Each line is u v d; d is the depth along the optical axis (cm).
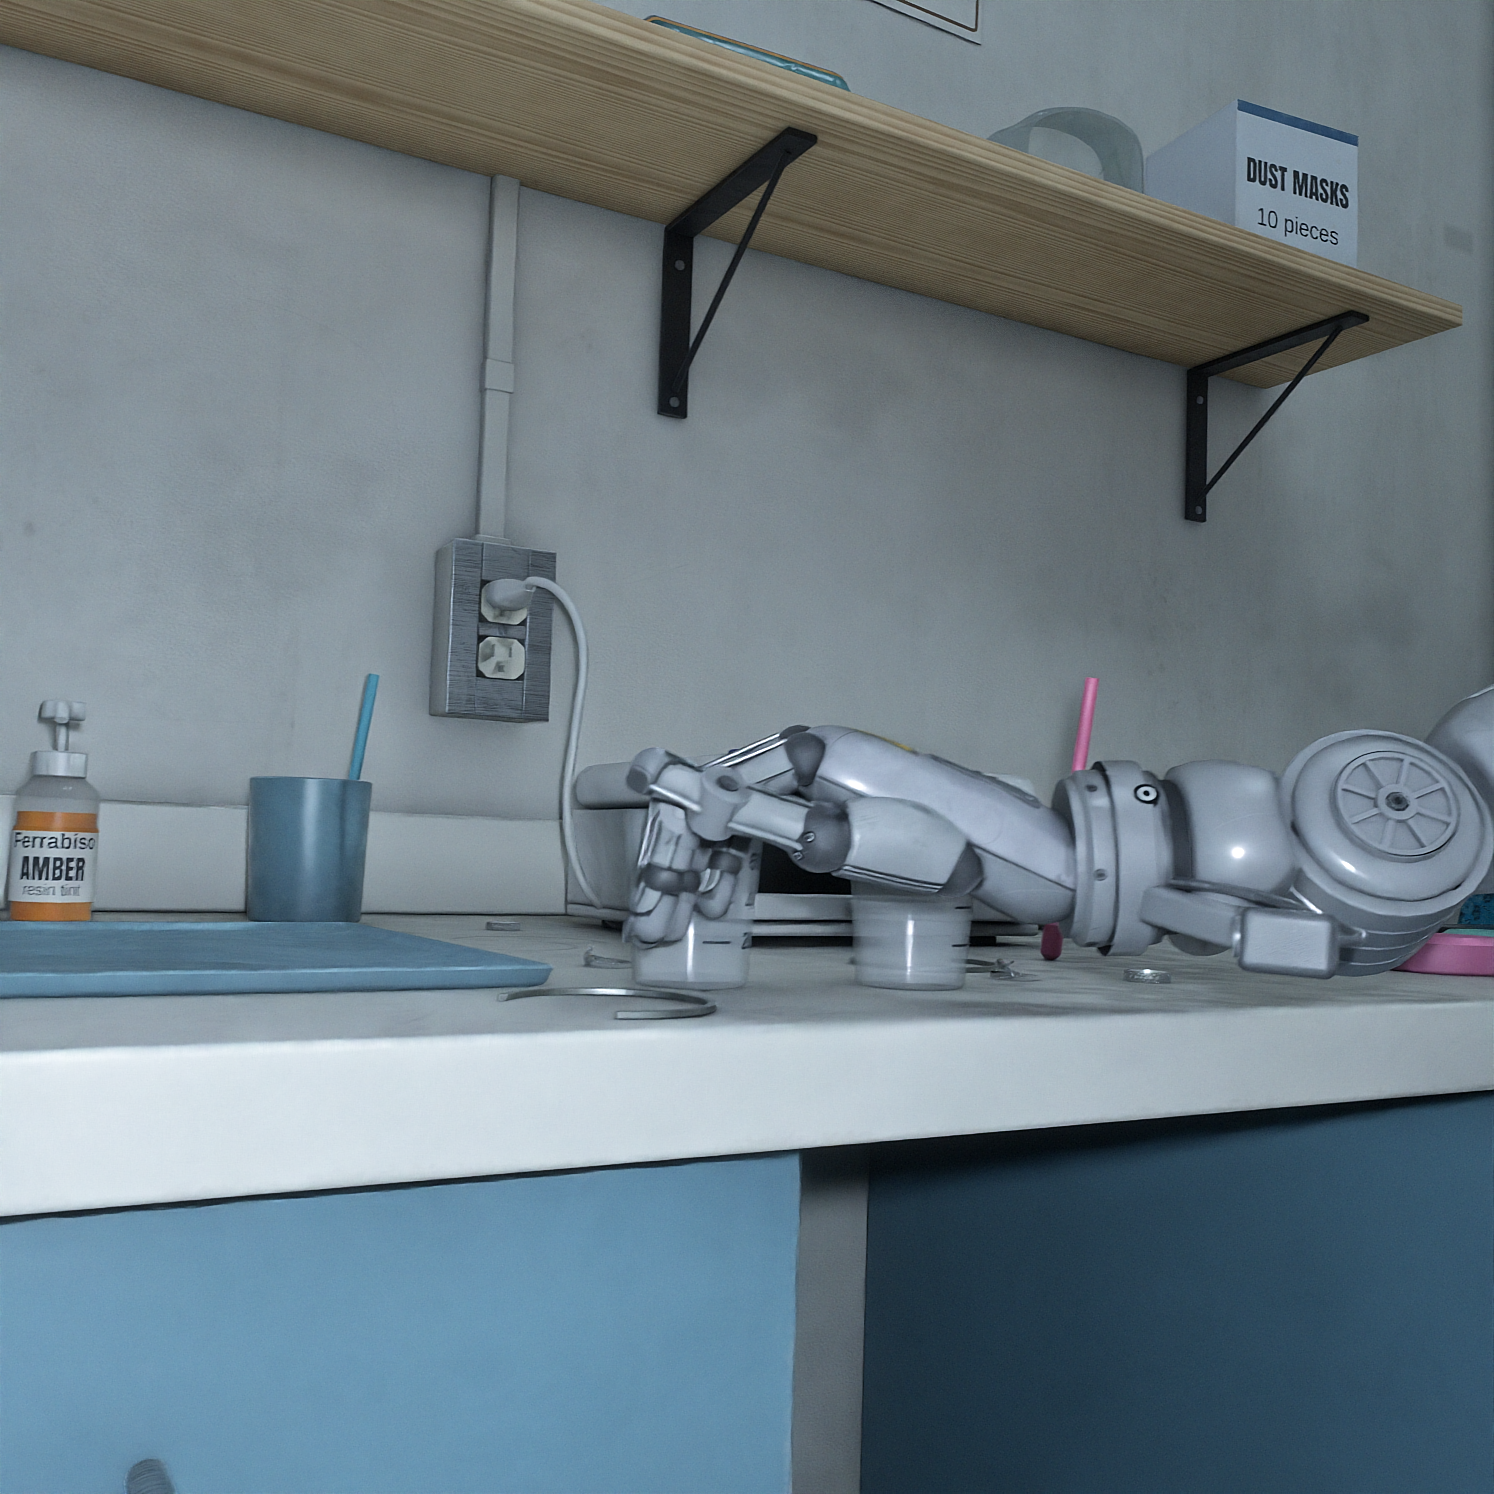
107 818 89.1
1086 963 74.1
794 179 103.9
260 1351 38.4
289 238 98.3
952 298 125.0
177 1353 37.4
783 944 80.7
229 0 84.0
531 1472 42.0
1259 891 43.7
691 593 112.6
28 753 89.0
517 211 105.3
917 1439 105.0
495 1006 45.5
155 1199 34.5
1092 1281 90.6
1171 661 138.3
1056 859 45.6
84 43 89.2
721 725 113.4
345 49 88.8
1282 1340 77.9
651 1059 41.0
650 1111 41.0
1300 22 151.5
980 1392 99.2
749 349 116.1
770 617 116.1
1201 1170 83.5
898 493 122.9
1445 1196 70.2
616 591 109.4
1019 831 45.5
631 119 96.2
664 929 46.3
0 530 88.8
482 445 103.4
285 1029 38.5
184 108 95.2
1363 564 152.9
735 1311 45.6
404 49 88.6
